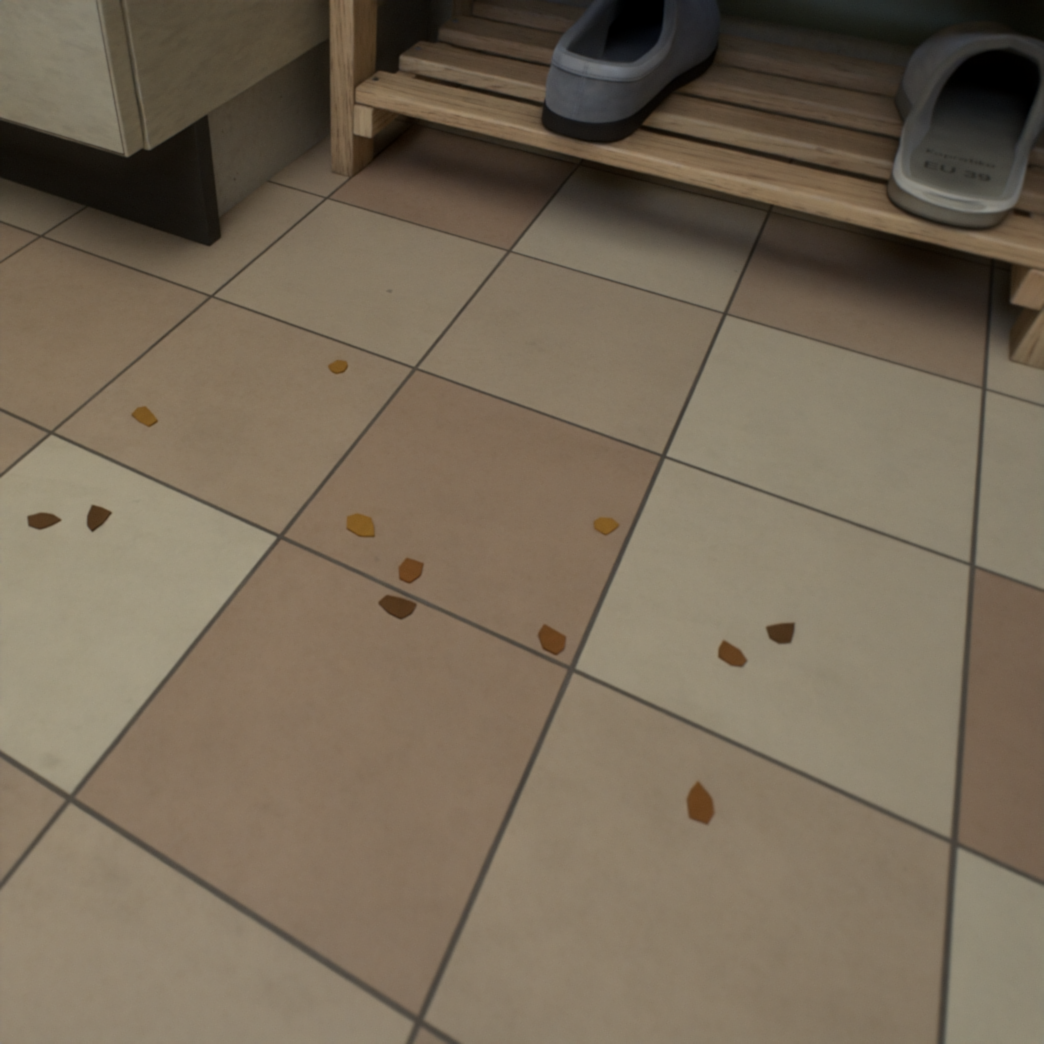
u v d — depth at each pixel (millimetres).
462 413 553
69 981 327
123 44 536
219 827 368
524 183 767
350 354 595
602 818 372
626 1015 320
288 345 601
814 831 368
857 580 462
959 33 657
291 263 674
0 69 583
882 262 681
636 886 352
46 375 576
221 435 537
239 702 409
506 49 796
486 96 704
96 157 691
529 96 730
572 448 531
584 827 369
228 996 324
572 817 372
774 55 771
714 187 622
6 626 438
